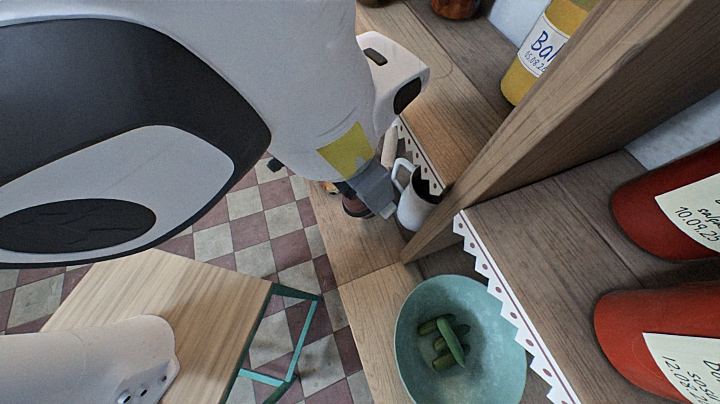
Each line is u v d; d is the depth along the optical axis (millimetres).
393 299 512
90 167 58
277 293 542
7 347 249
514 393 399
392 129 685
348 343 1139
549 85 122
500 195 236
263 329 1137
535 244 213
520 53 263
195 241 1300
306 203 1459
